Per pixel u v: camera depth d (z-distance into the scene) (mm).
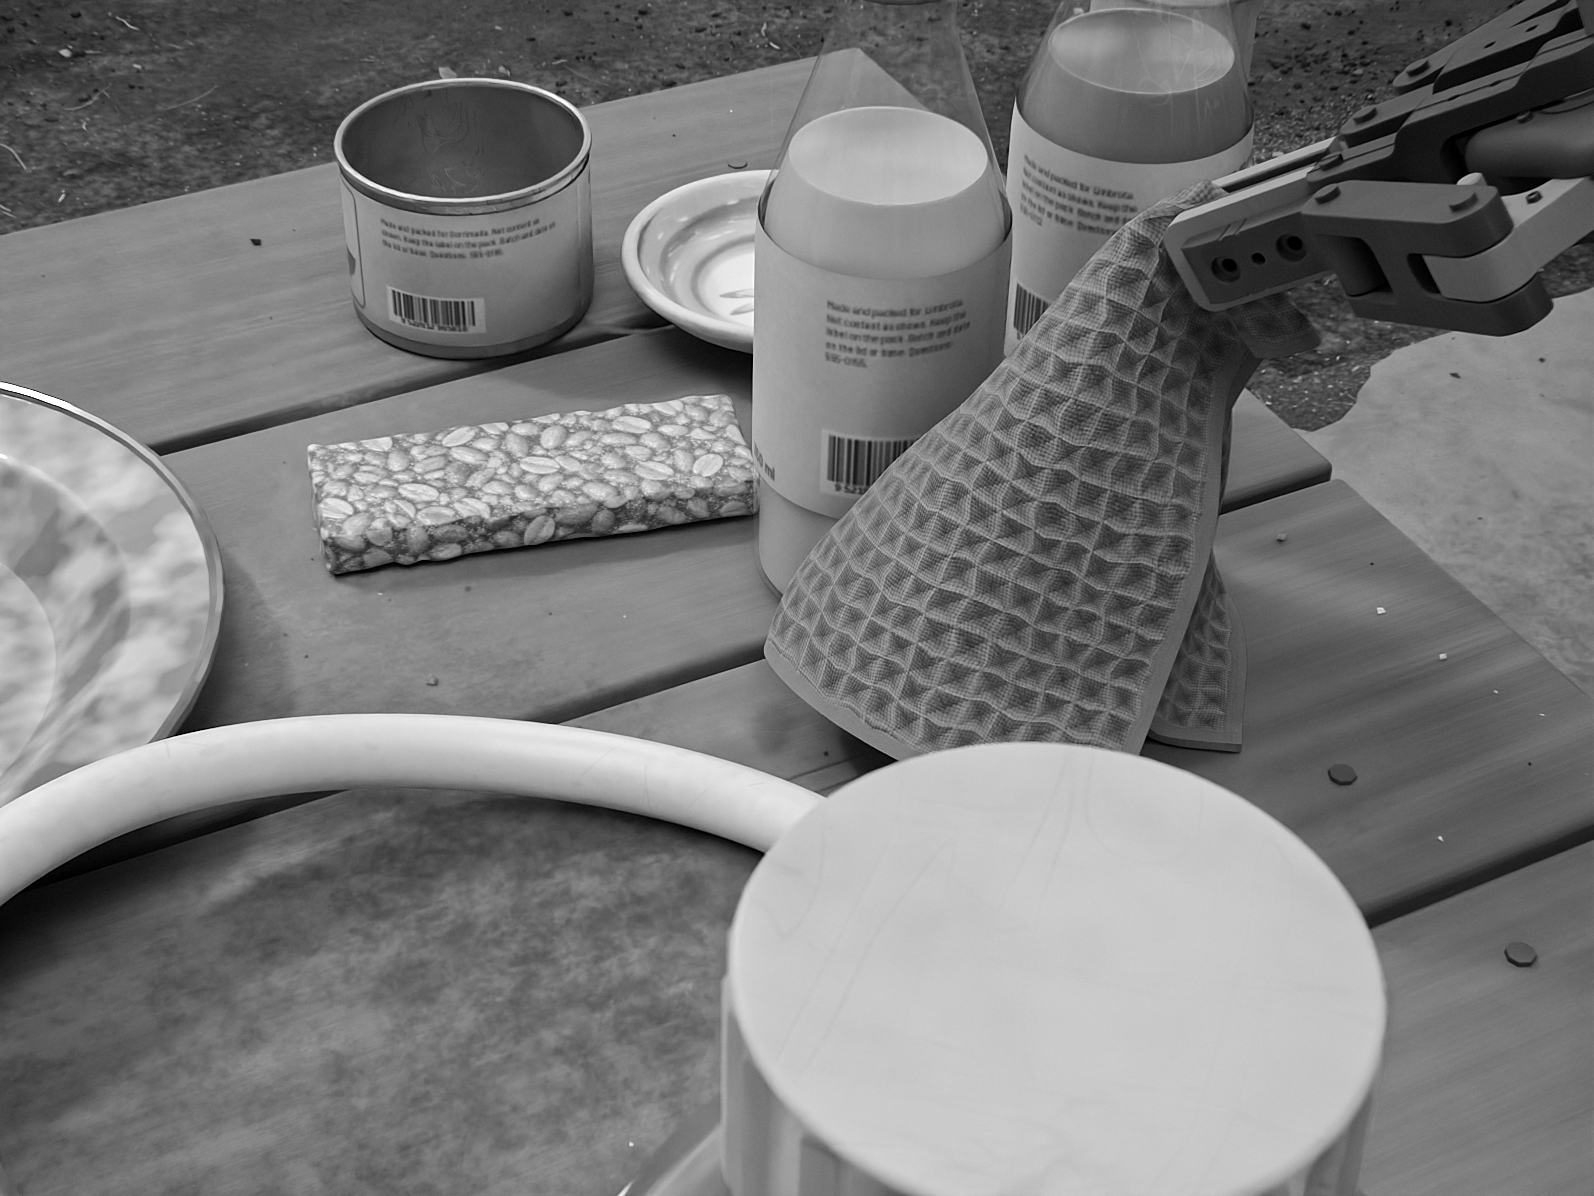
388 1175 526
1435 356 2125
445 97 784
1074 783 228
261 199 832
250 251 807
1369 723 644
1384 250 477
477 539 682
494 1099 543
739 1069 211
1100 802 226
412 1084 546
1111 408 558
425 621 667
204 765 572
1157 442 564
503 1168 529
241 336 769
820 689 604
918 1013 206
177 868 595
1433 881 602
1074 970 210
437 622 667
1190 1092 201
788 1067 202
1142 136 641
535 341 764
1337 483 724
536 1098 544
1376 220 473
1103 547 567
